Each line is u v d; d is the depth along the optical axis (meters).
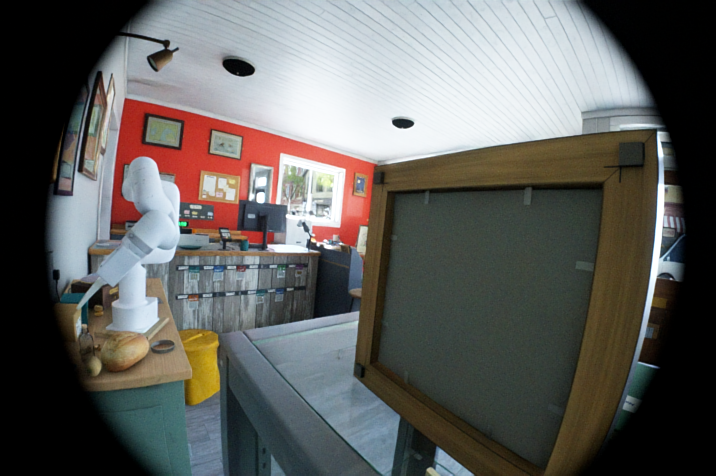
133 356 0.618
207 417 1.580
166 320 0.926
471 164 0.175
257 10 1.822
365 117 3.827
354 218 6.131
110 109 2.046
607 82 2.086
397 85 2.831
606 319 0.112
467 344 0.179
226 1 1.707
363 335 0.260
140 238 0.640
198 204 4.084
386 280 0.249
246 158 4.488
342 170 5.759
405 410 0.210
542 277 0.144
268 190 4.773
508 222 0.161
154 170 0.754
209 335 1.878
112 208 3.343
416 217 0.223
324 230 5.645
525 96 2.673
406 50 2.206
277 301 2.812
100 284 0.596
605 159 0.115
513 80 2.419
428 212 0.213
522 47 1.928
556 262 0.139
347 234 6.049
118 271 0.597
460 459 0.166
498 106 3.001
